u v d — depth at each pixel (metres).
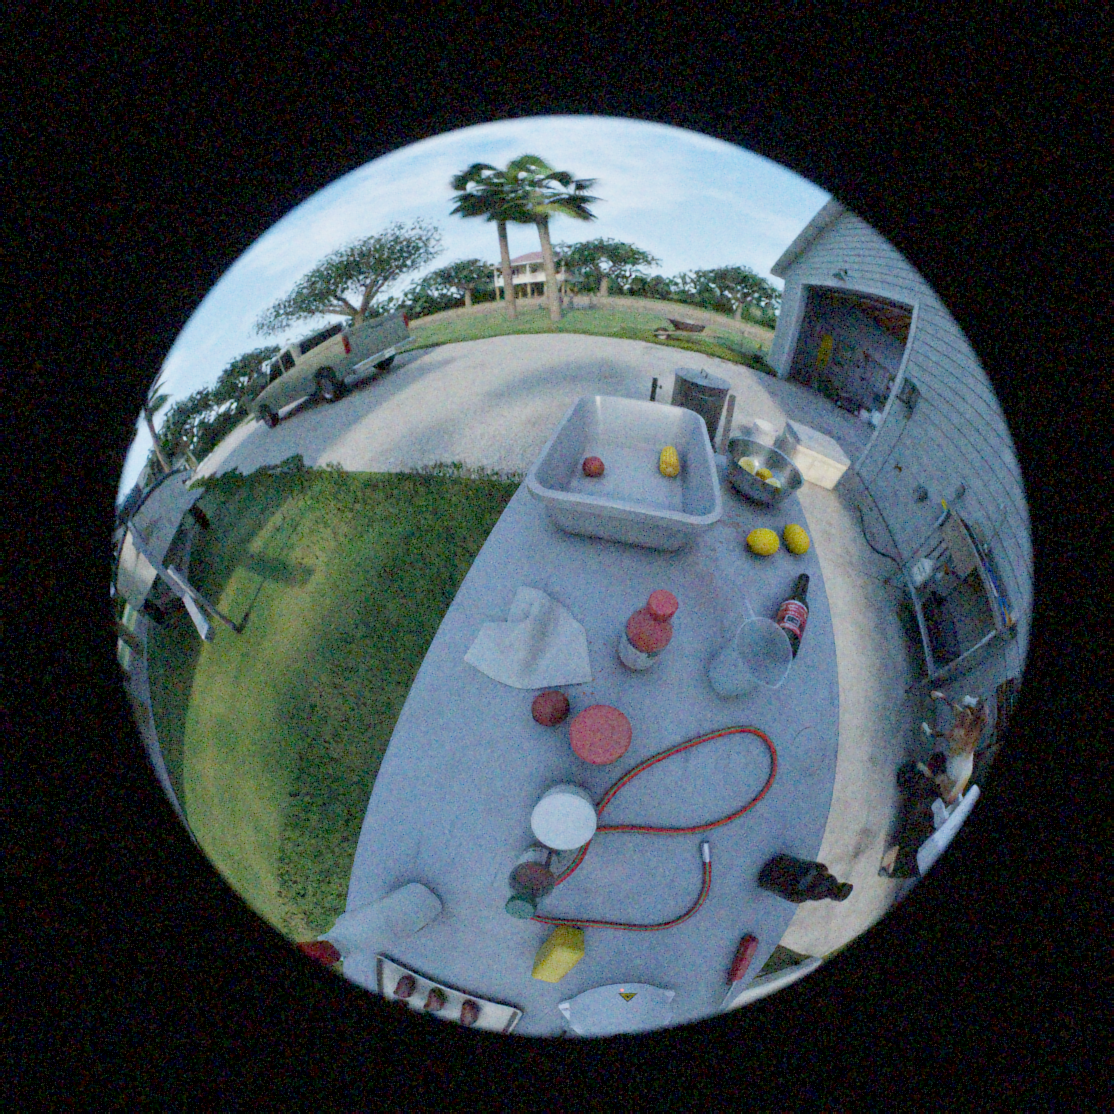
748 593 0.492
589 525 0.522
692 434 0.658
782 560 0.535
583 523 0.521
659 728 0.371
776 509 0.628
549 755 0.354
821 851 0.534
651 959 0.134
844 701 0.955
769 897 0.172
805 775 0.294
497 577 0.521
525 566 0.534
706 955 0.118
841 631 1.173
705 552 0.547
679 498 0.628
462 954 0.133
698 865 0.242
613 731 0.267
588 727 0.270
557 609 0.462
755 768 0.319
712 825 0.272
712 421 1.382
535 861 0.208
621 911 0.207
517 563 0.538
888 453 1.553
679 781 0.324
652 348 4.333
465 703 0.394
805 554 0.545
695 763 0.337
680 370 1.310
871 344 2.537
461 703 0.394
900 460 1.383
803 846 0.216
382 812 0.281
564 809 0.222
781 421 2.671
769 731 0.349
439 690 0.404
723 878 0.220
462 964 0.115
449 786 0.321
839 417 3.395
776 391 3.490
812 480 1.904
